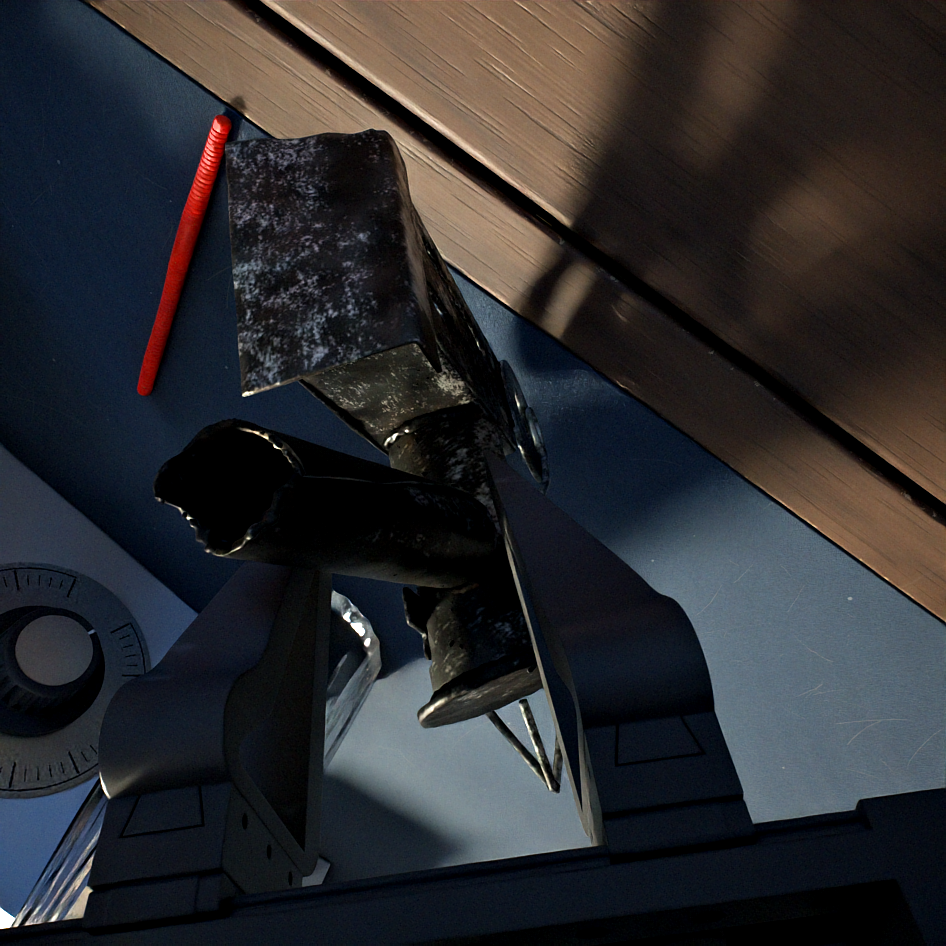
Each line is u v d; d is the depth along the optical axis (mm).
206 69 248
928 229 208
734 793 104
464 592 176
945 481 243
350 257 153
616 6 203
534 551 143
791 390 245
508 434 214
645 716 113
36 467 384
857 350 231
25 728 320
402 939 99
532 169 232
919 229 209
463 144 235
